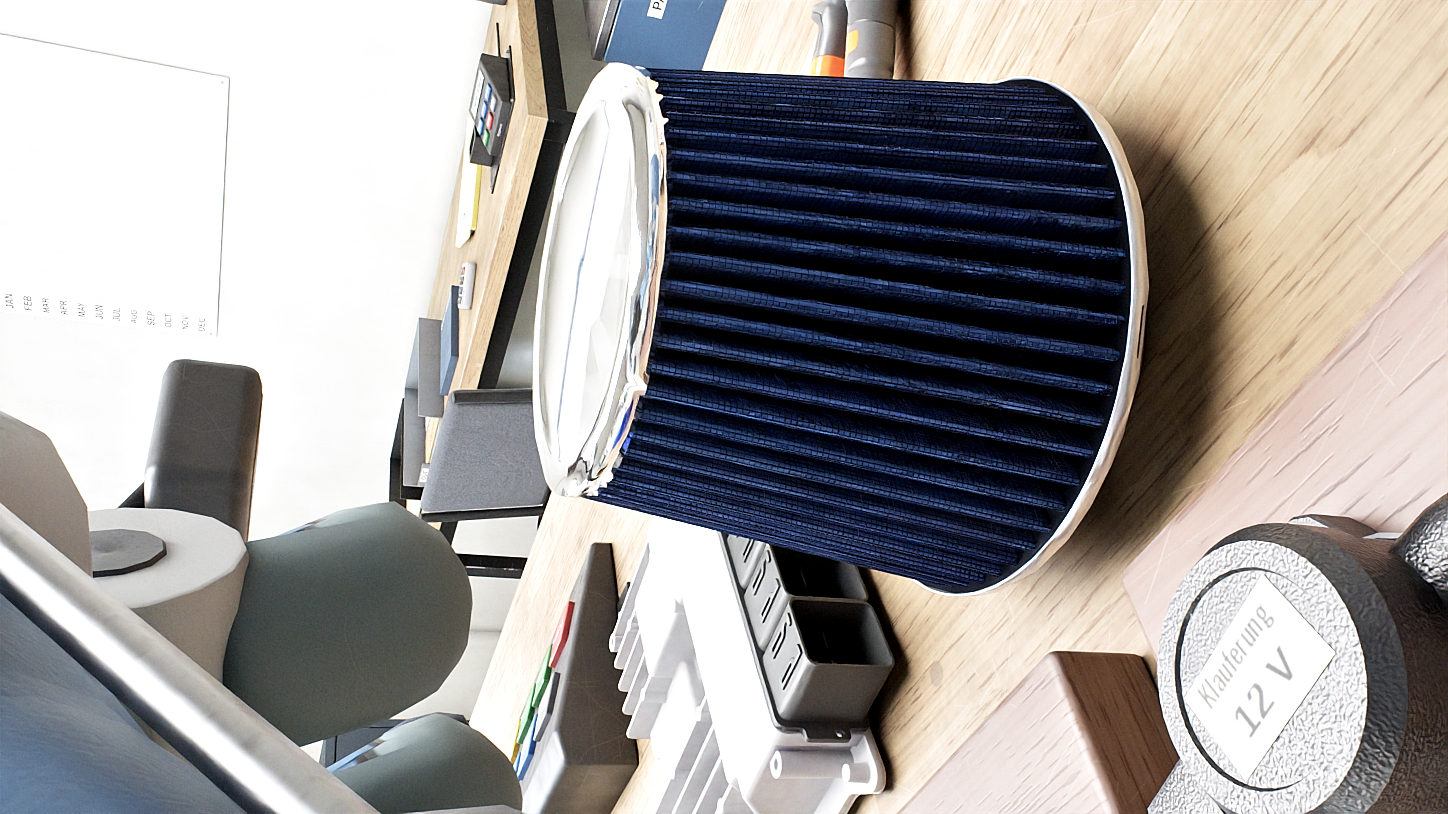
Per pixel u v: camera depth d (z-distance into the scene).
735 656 0.469
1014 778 0.310
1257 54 0.297
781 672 0.427
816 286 0.276
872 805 0.439
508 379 3.675
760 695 0.436
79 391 3.423
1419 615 0.167
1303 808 0.170
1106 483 0.334
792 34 0.589
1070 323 0.288
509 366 3.635
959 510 0.299
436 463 2.362
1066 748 0.292
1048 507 0.300
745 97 0.291
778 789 0.449
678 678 0.586
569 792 0.713
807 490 0.294
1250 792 0.179
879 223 0.276
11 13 2.599
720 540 0.492
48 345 3.283
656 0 2.245
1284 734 0.176
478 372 2.630
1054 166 0.295
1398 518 0.213
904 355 0.277
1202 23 0.317
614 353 0.272
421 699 0.131
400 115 2.941
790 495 0.294
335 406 3.637
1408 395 0.214
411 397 3.189
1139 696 0.302
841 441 0.289
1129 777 0.283
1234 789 0.182
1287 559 0.177
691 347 0.267
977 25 0.425
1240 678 0.184
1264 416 0.283
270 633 0.115
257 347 3.412
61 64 2.696
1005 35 0.407
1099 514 0.336
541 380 0.348
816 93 0.297
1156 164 0.328
